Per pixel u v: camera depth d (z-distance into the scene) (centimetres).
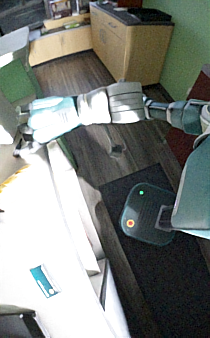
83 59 204.0
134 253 108.7
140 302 92.8
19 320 22.8
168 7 92.6
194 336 73.3
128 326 43.5
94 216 120.3
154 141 147.4
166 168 136.7
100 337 23.2
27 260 30.6
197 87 75.5
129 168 136.4
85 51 210.2
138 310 89.9
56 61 204.3
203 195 23.0
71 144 145.3
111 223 118.4
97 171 135.1
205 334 72.5
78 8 153.0
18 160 40.9
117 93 24.0
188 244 110.2
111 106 25.8
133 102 24.4
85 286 29.0
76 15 160.5
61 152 95.7
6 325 21.4
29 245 32.2
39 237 33.1
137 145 145.3
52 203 36.5
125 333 33.8
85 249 70.4
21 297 26.4
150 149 143.9
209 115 31.0
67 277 29.7
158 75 158.2
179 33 102.2
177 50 116.5
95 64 197.6
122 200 125.1
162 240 91.0
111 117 27.0
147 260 106.4
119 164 137.8
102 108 25.5
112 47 136.4
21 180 33.8
